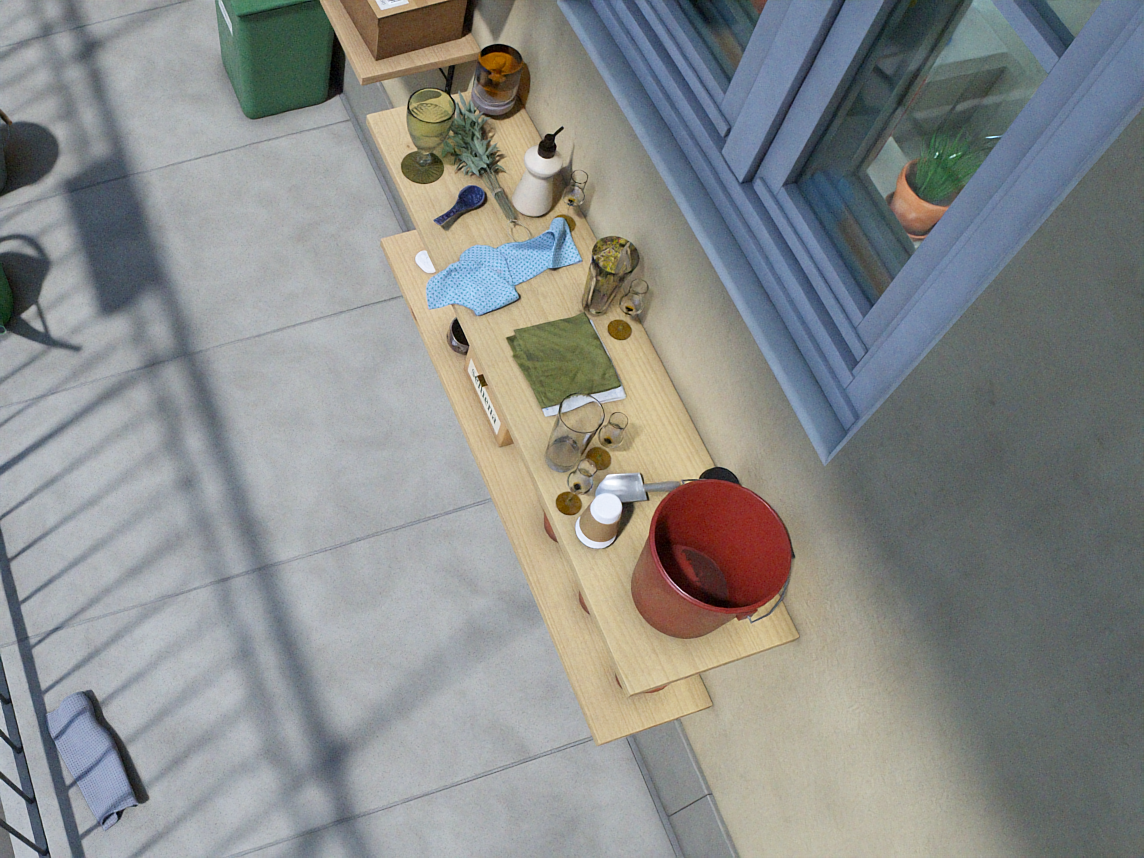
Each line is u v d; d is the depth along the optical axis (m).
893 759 1.596
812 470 1.598
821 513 1.607
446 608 2.673
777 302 1.638
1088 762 1.210
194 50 3.323
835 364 1.563
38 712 2.589
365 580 2.700
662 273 1.848
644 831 2.479
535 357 1.935
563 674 2.612
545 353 1.938
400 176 2.090
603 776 2.524
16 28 3.368
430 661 2.626
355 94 3.144
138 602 2.684
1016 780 1.341
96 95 3.261
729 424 1.786
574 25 1.868
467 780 2.528
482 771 2.532
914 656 1.484
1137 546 1.064
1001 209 1.180
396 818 2.496
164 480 2.800
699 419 1.875
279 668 2.623
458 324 2.409
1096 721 1.182
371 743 2.557
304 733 2.567
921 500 1.381
